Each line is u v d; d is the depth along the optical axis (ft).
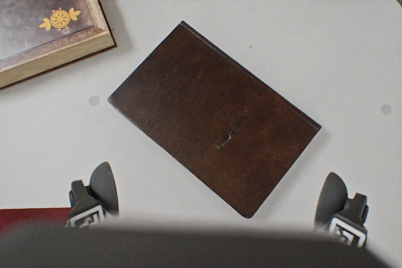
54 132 1.351
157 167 1.317
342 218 0.574
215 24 1.451
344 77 1.393
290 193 1.291
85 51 1.397
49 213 0.876
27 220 0.754
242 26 1.447
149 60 1.327
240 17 1.457
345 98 1.373
